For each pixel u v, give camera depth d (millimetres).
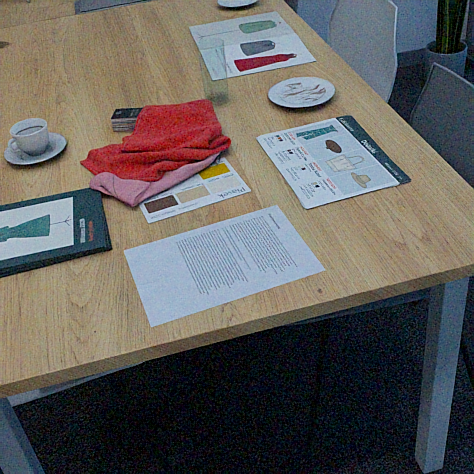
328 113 1508
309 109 1533
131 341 1000
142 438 1752
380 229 1152
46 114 1658
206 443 1719
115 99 1686
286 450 1678
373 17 1978
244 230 1190
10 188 1392
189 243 1177
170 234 1205
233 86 1674
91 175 1400
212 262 1128
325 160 1344
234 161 1384
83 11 2275
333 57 1752
